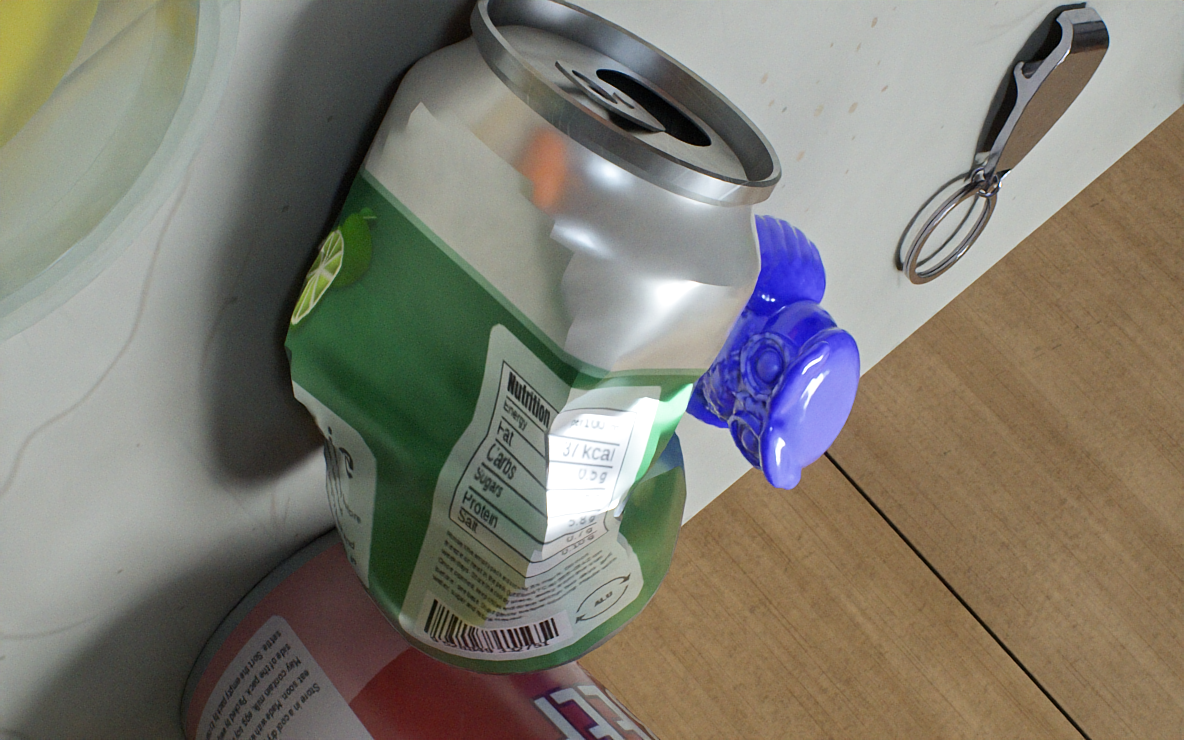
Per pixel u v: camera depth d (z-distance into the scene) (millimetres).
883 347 600
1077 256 1924
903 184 535
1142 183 1954
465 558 369
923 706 1747
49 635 405
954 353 1888
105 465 380
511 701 429
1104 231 1933
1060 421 1852
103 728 443
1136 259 1919
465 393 354
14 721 417
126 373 366
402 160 344
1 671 401
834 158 499
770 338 447
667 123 378
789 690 1760
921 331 1900
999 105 543
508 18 361
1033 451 1841
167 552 414
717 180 331
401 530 378
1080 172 615
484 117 331
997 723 1736
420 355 358
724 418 466
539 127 328
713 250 338
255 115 344
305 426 419
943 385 1875
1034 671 1753
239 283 372
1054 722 1733
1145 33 579
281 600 443
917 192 545
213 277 365
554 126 328
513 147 328
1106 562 1792
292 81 345
